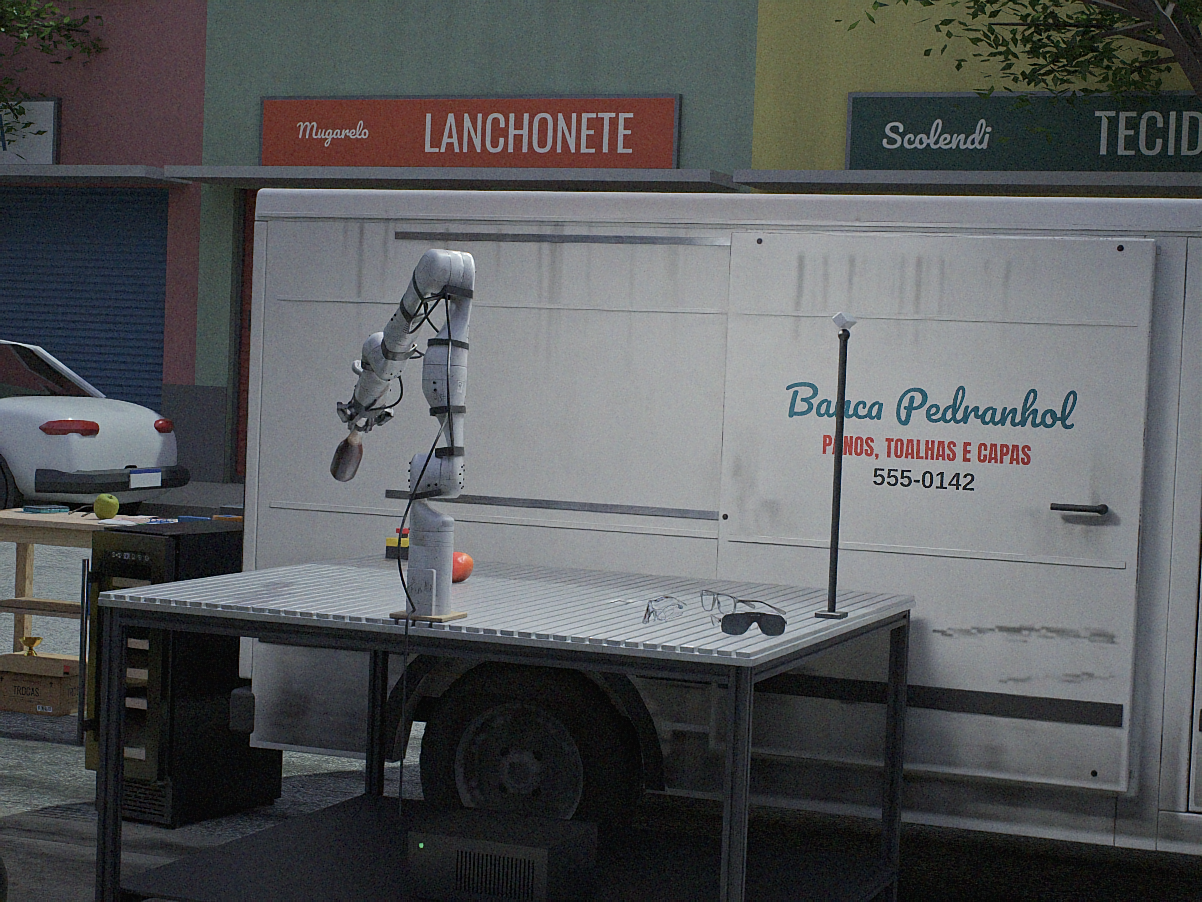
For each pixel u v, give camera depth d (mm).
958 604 5420
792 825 6880
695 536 5706
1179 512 5265
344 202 6062
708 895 4964
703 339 5689
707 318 5683
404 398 6003
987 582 5393
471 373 5929
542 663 4386
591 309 5796
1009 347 5360
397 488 6017
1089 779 5315
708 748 5710
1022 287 5346
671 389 5724
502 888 4756
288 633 4613
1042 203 5375
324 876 4996
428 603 4497
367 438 6047
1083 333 5295
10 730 7985
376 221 6022
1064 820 5382
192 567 6469
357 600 4830
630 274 5757
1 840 6238
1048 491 5334
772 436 5583
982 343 5384
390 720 6036
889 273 5464
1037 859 6537
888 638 5486
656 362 5737
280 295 6134
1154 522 5287
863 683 5507
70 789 6983
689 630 4513
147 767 6414
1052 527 5333
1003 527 5376
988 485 5387
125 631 4788
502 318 5892
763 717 5609
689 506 5713
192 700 6502
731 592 5305
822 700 5552
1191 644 5263
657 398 5738
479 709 5955
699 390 5696
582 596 5078
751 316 5596
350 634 4548
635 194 5765
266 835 5391
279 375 6141
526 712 5935
